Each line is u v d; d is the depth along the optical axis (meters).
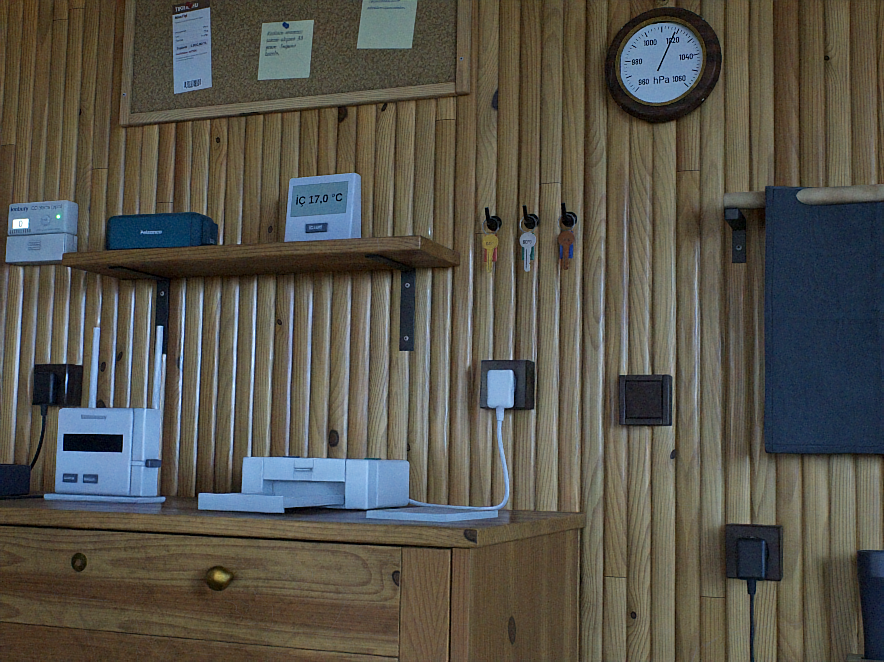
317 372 1.790
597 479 1.620
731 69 1.608
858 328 1.460
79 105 2.009
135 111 1.948
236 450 1.828
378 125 1.794
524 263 1.669
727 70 1.611
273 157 1.855
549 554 1.483
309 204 1.716
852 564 1.492
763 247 1.569
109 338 1.934
